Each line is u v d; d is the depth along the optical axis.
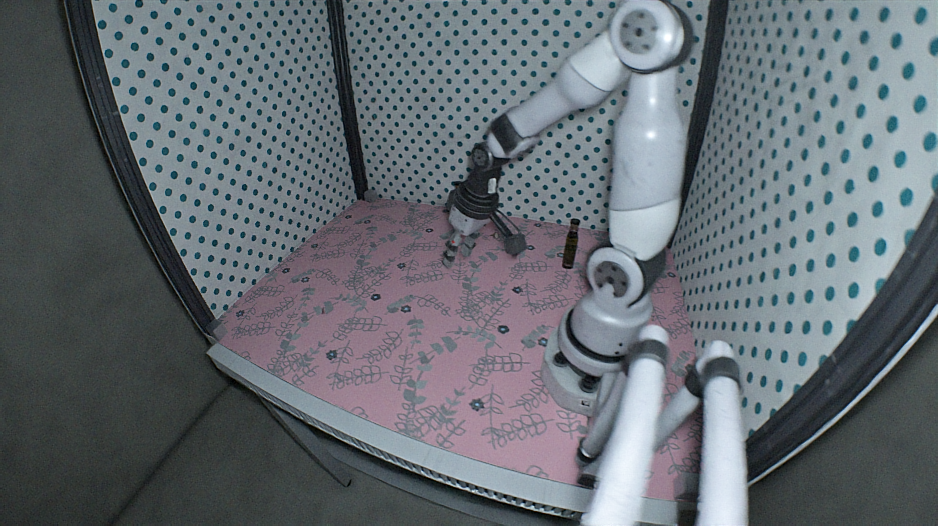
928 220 0.090
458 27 0.640
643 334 0.175
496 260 0.706
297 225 0.753
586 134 0.681
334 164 0.843
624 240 0.300
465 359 0.498
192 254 0.494
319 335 0.537
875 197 0.153
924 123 0.099
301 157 0.724
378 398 0.441
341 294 0.625
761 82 0.338
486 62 0.666
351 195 0.941
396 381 0.465
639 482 0.095
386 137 0.853
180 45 0.383
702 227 0.541
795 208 0.267
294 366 0.481
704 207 0.541
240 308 0.588
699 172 0.582
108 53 0.278
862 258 0.164
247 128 0.562
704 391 0.145
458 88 0.720
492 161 0.417
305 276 0.673
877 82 0.139
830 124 0.207
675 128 0.238
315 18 0.645
